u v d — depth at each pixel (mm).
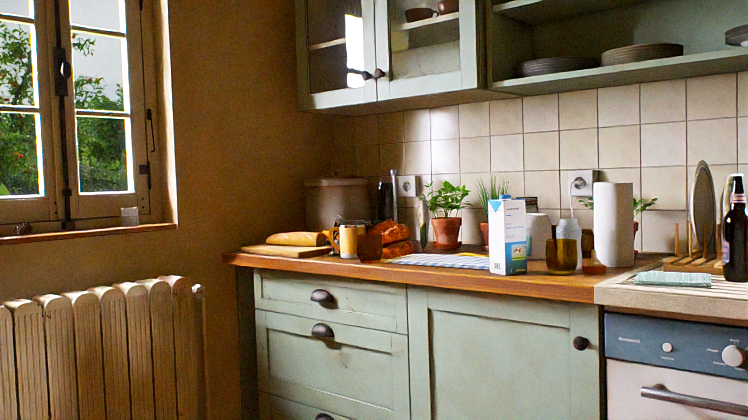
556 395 1558
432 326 1793
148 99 2257
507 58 2011
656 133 1907
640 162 1944
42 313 1770
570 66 1841
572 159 2082
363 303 1962
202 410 2329
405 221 2553
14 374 1717
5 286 1827
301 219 2692
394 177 2390
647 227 1939
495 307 1647
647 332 1401
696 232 1582
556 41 2084
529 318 1585
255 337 2450
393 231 2038
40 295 1860
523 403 1619
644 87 1922
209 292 2348
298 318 2151
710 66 1658
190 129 2283
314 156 2747
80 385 1851
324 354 2089
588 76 1765
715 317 1315
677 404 1374
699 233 1646
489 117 2278
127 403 1961
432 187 2457
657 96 1899
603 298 1415
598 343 1473
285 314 2196
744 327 1293
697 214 1639
